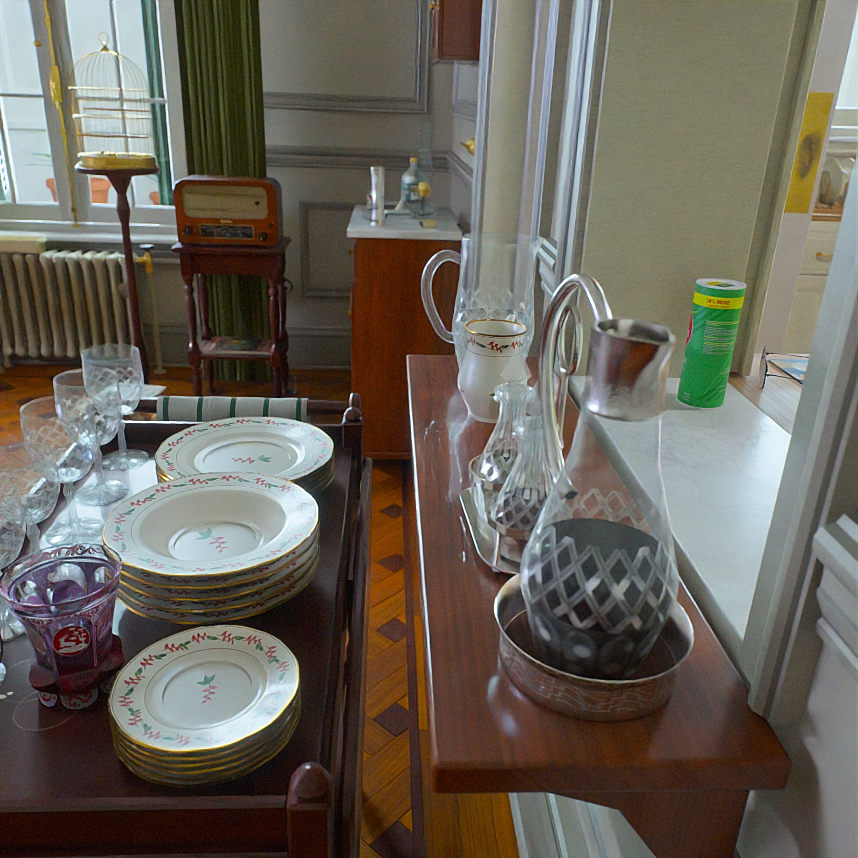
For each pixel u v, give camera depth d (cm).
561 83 133.1
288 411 136.5
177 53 323.4
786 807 57.3
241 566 80.3
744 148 113.1
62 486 114.3
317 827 60.4
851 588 45.0
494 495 75.5
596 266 118.7
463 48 251.0
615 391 50.6
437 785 52.2
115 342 382.9
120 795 65.3
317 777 59.8
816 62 224.9
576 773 52.4
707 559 75.8
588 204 115.8
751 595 70.5
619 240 117.4
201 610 80.0
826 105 229.4
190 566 80.4
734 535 80.3
